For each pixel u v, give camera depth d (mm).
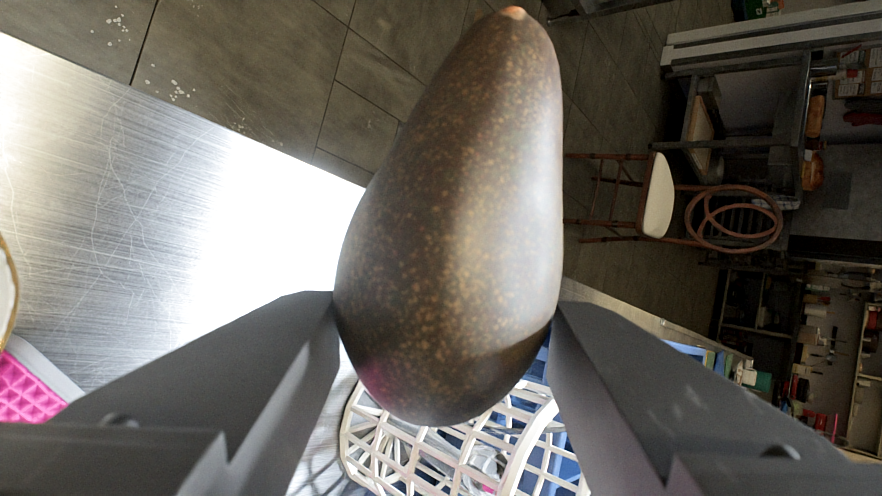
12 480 53
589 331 114
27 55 169
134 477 54
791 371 5160
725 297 5776
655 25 3166
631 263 3314
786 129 3040
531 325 112
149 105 202
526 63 112
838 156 3581
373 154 1427
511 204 106
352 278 111
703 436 77
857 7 2667
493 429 302
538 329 115
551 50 119
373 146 1423
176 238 216
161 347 217
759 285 6084
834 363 5435
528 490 336
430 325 102
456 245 101
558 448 313
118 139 195
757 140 2869
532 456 339
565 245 2486
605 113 2691
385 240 107
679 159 3954
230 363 93
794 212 3677
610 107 2735
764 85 3249
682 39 3298
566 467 406
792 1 6256
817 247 3528
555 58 120
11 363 173
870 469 61
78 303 190
